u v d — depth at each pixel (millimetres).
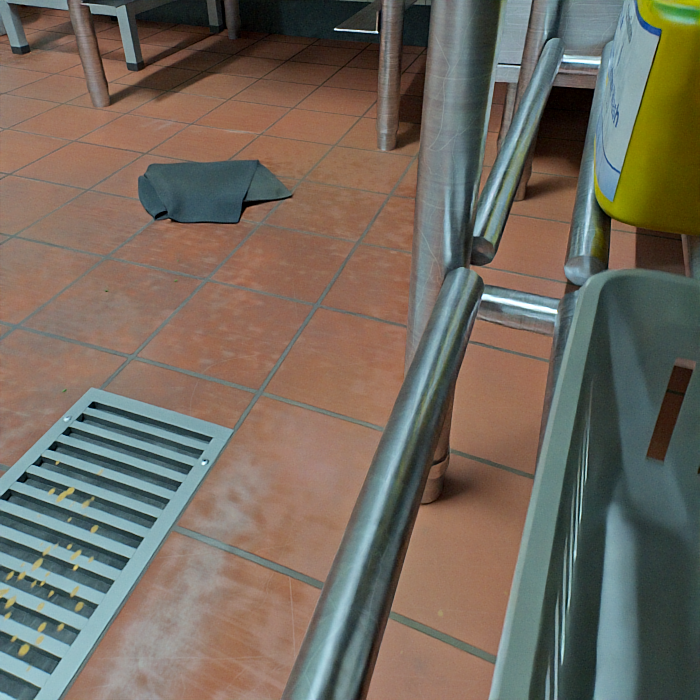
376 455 281
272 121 1259
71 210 960
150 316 741
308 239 879
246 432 593
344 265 823
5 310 758
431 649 441
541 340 695
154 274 814
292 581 478
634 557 236
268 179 1033
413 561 489
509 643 119
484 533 508
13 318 745
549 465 150
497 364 664
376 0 1224
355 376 651
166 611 464
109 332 719
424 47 1675
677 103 379
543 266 814
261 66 1567
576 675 205
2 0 1581
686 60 368
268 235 890
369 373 654
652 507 243
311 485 544
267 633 450
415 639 446
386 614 232
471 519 517
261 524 516
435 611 460
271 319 731
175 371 663
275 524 515
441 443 492
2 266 837
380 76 1067
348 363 667
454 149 361
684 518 239
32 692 436
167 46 1720
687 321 212
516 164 524
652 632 216
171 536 510
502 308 411
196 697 421
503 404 618
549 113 1257
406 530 255
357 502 262
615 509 248
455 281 383
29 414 621
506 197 478
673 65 372
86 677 434
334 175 1049
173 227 914
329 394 630
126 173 1066
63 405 629
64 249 868
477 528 511
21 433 602
